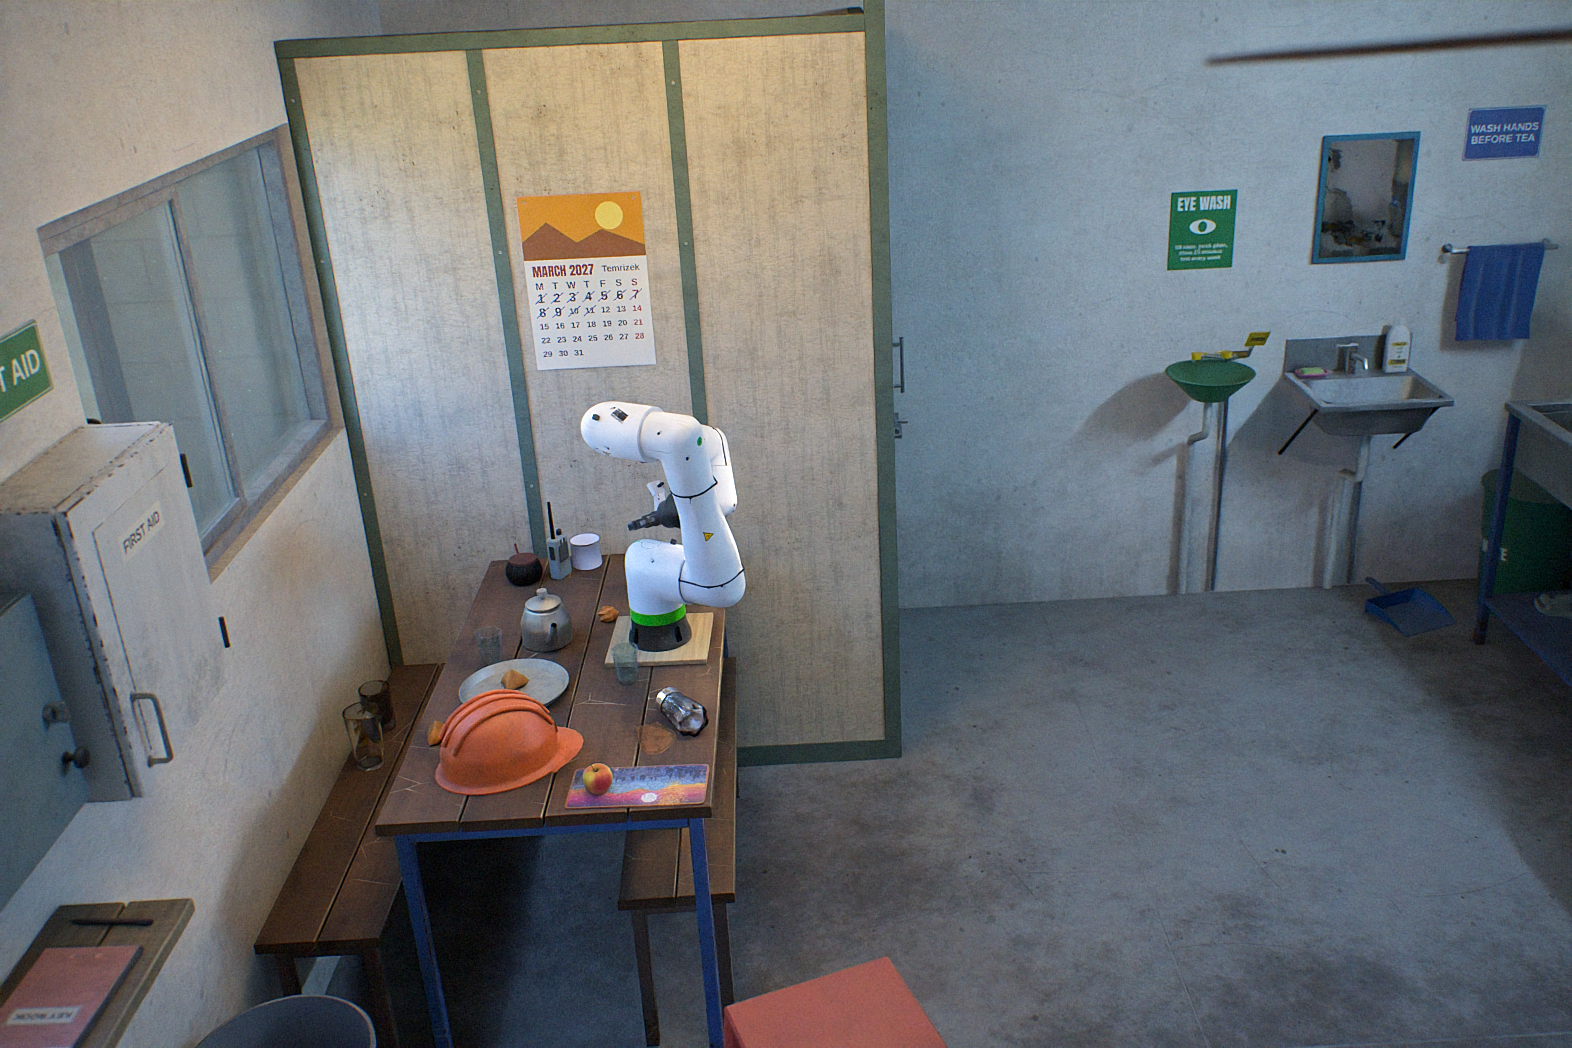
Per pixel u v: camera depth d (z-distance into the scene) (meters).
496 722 2.894
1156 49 4.455
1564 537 4.754
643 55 3.465
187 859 2.731
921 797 4.090
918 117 4.512
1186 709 4.473
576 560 3.861
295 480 3.444
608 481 3.904
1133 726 4.394
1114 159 4.586
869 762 4.271
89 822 2.372
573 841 3.965
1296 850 3.790
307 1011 2.747
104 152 2.543
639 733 3.082
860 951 3.494
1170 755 4.237
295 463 3.506
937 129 4.529
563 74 3.476
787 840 3.927
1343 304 4.805
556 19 4.359
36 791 2.042
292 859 3.273
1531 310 4.751
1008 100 4.501
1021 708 4.521
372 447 3.842
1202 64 4.477
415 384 3.776
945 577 5.162
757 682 4.171
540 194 3.589
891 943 3.517
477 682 3.308
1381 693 4.513
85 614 2.106
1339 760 4.174
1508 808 3.923
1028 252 4.697
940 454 4.971
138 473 2.271
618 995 3.387
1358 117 4.559
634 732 3.083
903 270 4.707
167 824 2.655
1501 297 4.741
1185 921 3.546
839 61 3.486
